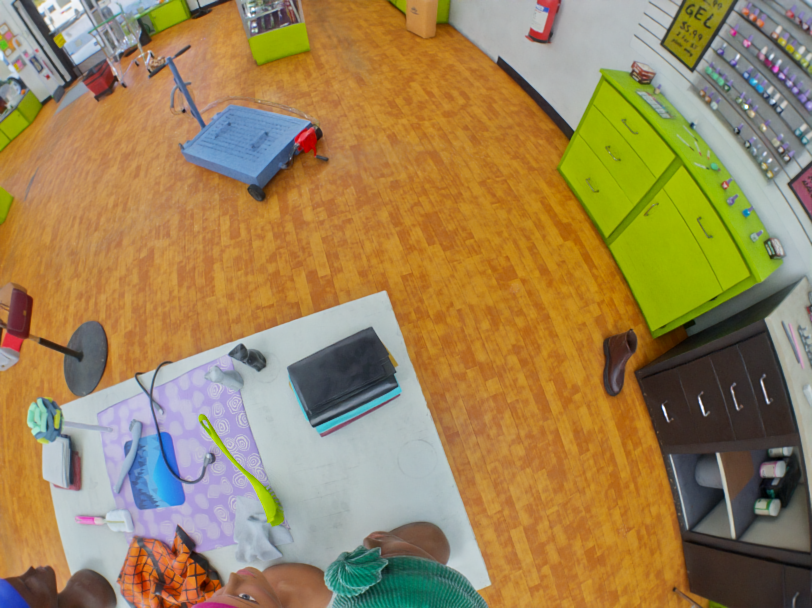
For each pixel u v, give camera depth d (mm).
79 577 435
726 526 936
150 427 648
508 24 1960
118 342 1544
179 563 506
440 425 1426
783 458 830
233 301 1622
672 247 1225
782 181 696
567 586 1134
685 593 1017
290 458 640
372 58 2400
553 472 1339
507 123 2076
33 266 1765
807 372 562
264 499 571
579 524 1244
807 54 328
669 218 1186
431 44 2511
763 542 650
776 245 776
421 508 607
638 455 1339
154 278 1679
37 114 2953
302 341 723
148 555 533
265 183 1779
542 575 1167
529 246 1722
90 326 1544
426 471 633
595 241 1745
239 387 679
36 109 2900
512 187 1861
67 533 520
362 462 640
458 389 1478
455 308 1604
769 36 435
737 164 898
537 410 1439
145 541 532
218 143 1805
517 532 1251
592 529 1230
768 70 527
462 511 604
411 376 698
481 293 1630
